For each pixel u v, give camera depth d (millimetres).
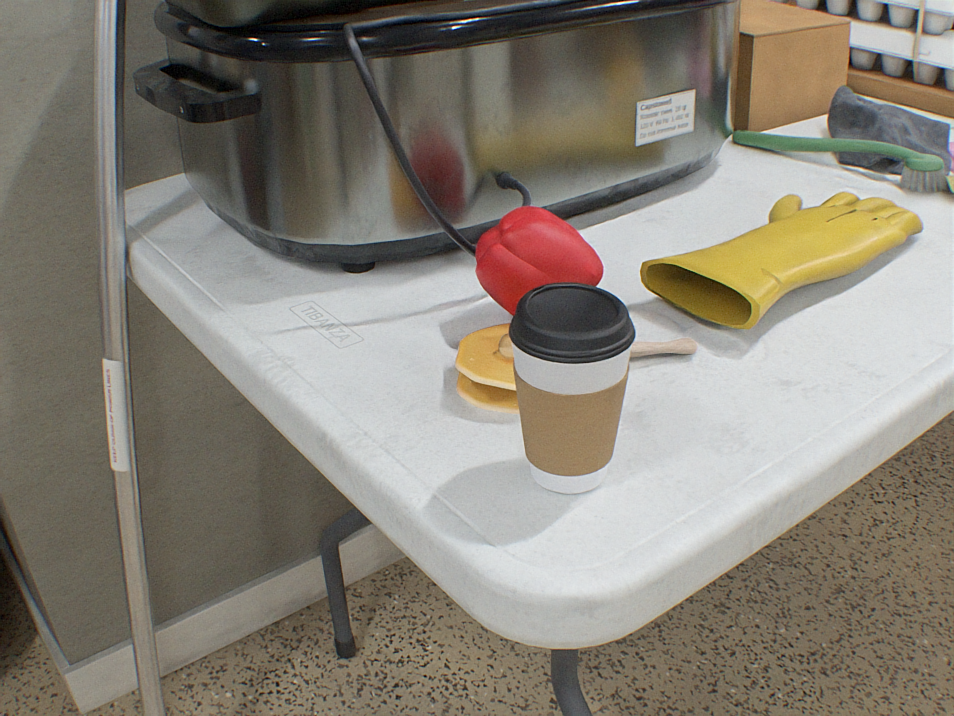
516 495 560
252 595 1431
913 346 685
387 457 594
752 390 643
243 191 789
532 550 520
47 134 991
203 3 666
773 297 683
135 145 1063
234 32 704
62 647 1266
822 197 934
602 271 692
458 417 628
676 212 903
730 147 1061
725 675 1361
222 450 1312
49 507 1174
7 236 1008
